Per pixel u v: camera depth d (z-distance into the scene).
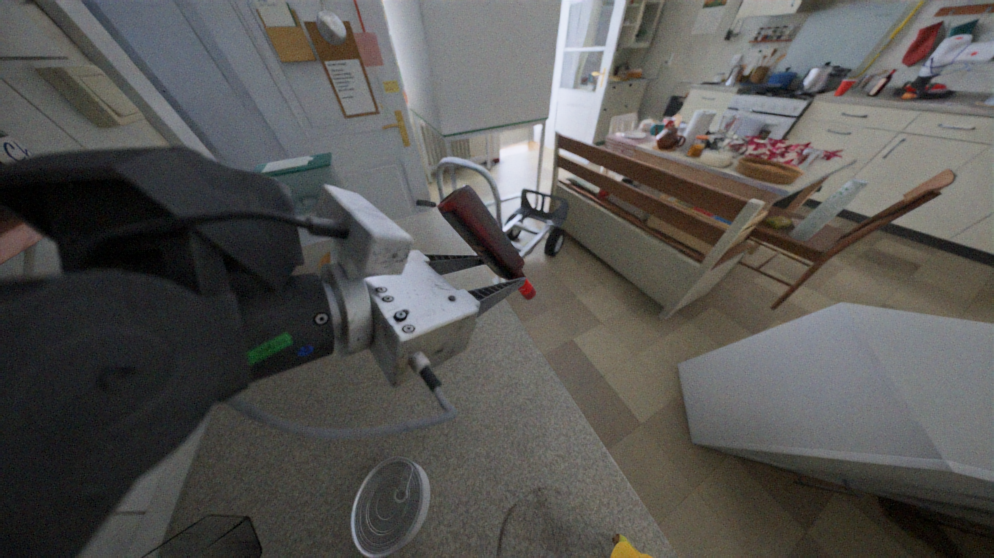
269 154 1.170
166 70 0.895
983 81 1.728
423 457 0.344
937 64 1.597
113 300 0.063
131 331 0.065
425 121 2.104
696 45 3.052
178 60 0.894
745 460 0.987
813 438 0.615
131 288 0.067
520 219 1.986
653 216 1.427
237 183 0.117
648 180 1.245
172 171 0.090
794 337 0.697
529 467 0.330
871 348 0.536
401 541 0.258
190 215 0.091
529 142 4.321
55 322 0.054
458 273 0.622
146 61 0.865
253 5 0.881
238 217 0.098
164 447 0.068
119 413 0.061
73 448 0.052
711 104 2.699
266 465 0.345
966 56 1.504
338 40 1.006
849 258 1.814
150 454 0.065
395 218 1.657
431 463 0.338
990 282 1.591
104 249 0.088
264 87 1.010
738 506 0.892
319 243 0.752
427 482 0.315
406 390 0.413
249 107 1.054
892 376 0.502
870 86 2.027
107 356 0.060
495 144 3.611
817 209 1.230
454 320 0.161
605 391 1.205
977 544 0.803
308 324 0.132
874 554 0.797
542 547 0.277
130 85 0.467
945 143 1.662
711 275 1.275
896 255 1.815
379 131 1.301
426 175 3.407
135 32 0.822
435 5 1.279
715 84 2.733
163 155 0.088
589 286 1.726
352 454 0.350
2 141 0.248
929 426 0.451
